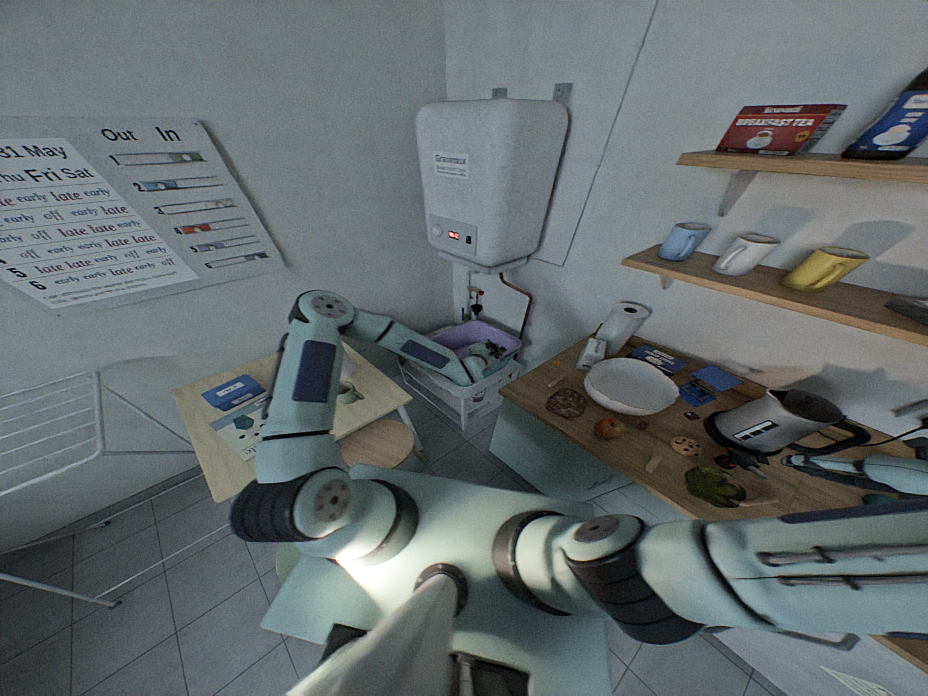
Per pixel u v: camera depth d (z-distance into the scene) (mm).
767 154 522
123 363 992
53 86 583
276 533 338
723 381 824
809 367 780
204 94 703
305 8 705
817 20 482
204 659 1019
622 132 748
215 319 1073
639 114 705
